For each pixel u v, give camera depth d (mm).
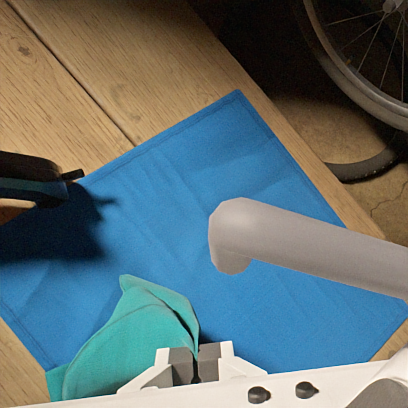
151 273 430
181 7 511
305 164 522
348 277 57
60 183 390
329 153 1520
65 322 394
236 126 500
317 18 1195
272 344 457
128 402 158
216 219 55
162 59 488
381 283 58
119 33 477
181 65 494
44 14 453
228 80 511
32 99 429
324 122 1543
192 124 482
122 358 219
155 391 165
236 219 53
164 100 477
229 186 480
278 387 166
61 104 438
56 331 390
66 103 440
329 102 1571
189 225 455
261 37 1531
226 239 54
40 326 387
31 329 384
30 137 421
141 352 220
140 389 180
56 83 441
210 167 478
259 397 157
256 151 502
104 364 219
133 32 483
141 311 228
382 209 1545
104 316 407
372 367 178
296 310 474
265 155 505
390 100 1209
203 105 493
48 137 426
